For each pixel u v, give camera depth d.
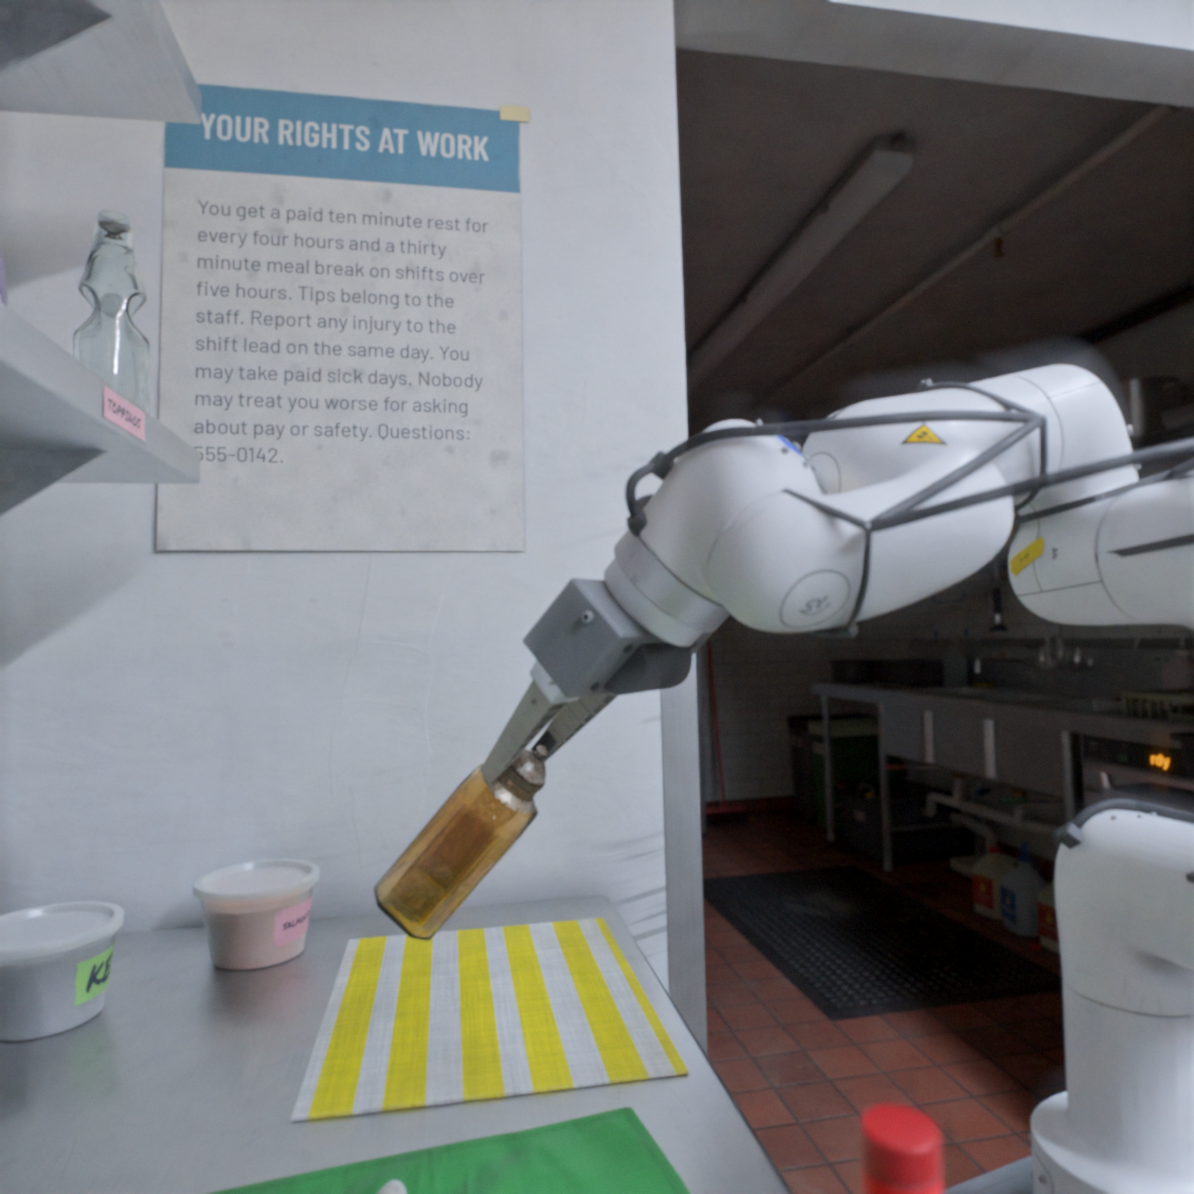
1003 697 3.712
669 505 0.439
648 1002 0.680
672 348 1.044
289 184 0.969
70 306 0.921
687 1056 0.596
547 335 1.016
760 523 0.392
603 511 1.018
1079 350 3.471
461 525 0.984
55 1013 0.649
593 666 0.437
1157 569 0.423
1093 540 0.462
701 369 3.453
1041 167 2.130
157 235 0.942
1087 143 2.024
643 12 1.061
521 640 0.992
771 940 3.133
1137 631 3.264
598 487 1.018
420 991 0.712
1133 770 1.600
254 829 0.928
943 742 3.549
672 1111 0.527
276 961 0.784
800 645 5.476
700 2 1.108
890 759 4.856
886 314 2.945
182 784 0.917
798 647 5.475
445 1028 0.643
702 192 2.222
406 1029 0.643
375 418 0.972
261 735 0.934
